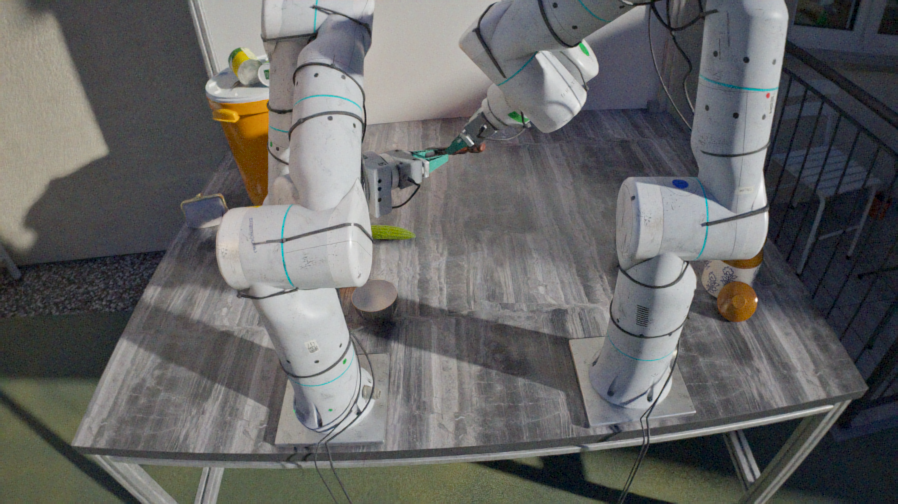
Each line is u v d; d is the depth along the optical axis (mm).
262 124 1271
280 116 853
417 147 1703
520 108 819
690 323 1049
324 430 893
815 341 974
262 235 660
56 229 2495
